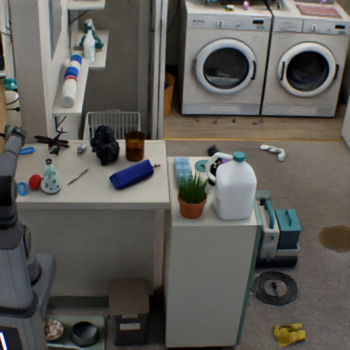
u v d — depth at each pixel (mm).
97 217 2585
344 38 4125
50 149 2427
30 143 2459
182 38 4398
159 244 3323
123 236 2659
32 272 1913
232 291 2461
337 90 4390
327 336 2806
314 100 4437
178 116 4469
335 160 4073
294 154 4113
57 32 2605
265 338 2796
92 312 2896
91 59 3218
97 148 2318
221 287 2442
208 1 4055
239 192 2175
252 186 2171
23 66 2247
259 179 3857
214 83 4317
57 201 2155
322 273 3169
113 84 3931
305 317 2909
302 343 2771
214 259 2339
